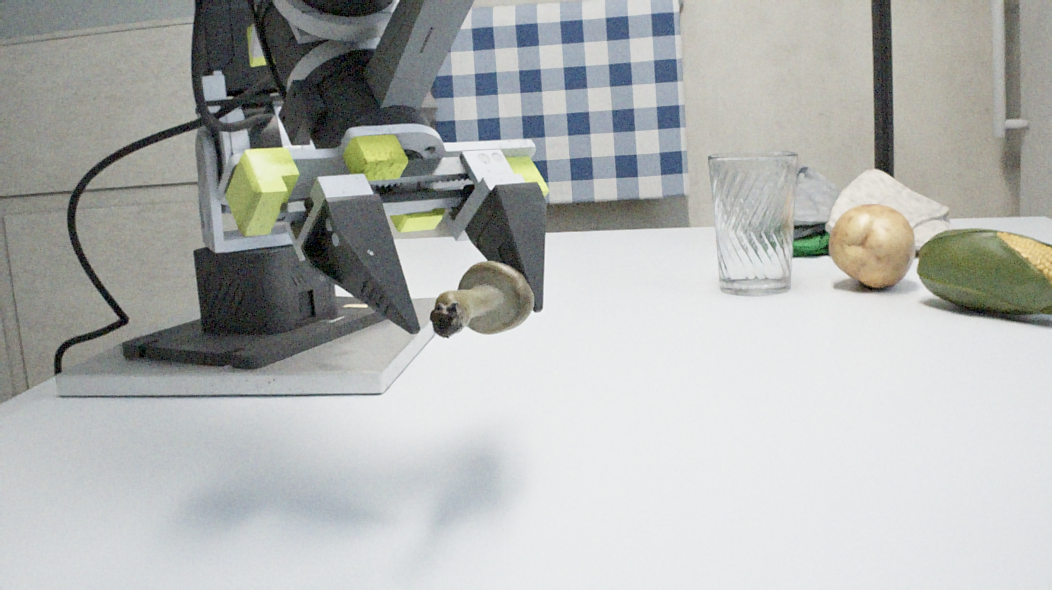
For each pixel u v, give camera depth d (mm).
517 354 713
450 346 747
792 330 732
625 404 587
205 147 687
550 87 1799
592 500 452
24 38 1805
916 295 821
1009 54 1760
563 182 1834
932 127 1806
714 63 1836
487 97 1822
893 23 1779
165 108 1800
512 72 1809
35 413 631
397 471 502
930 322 729
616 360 682
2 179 1858
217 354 662
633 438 529
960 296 744
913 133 1812
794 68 1819
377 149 448
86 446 561
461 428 562
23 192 1859
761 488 452
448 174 480
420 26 448
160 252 1856
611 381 634
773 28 1810
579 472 486
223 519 451
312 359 668
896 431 510
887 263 821
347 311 770
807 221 1022
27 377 1935
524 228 471
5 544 429
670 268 1008
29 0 1803
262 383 642
